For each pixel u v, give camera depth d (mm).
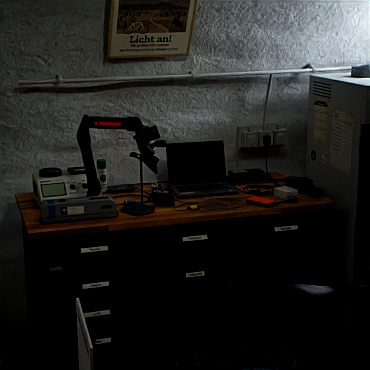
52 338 3300
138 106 3839
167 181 3972
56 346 3315
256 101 4047
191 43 3729
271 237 3519
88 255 3257
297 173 4328
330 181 3832
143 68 3726
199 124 3998
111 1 3396
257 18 3743
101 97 3767
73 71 3638
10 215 3873
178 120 3951
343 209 3726
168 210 3439
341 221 3757
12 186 3828
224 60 3836
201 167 3892
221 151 3923
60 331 3304
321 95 3849
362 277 3679
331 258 3895
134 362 3751
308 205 3507
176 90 3854
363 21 3953
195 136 4026
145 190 3808
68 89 3690
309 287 2086
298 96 4129
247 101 4028
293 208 3487
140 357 3802
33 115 3697
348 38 4004
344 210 3718
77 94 3722
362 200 3572
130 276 3344
